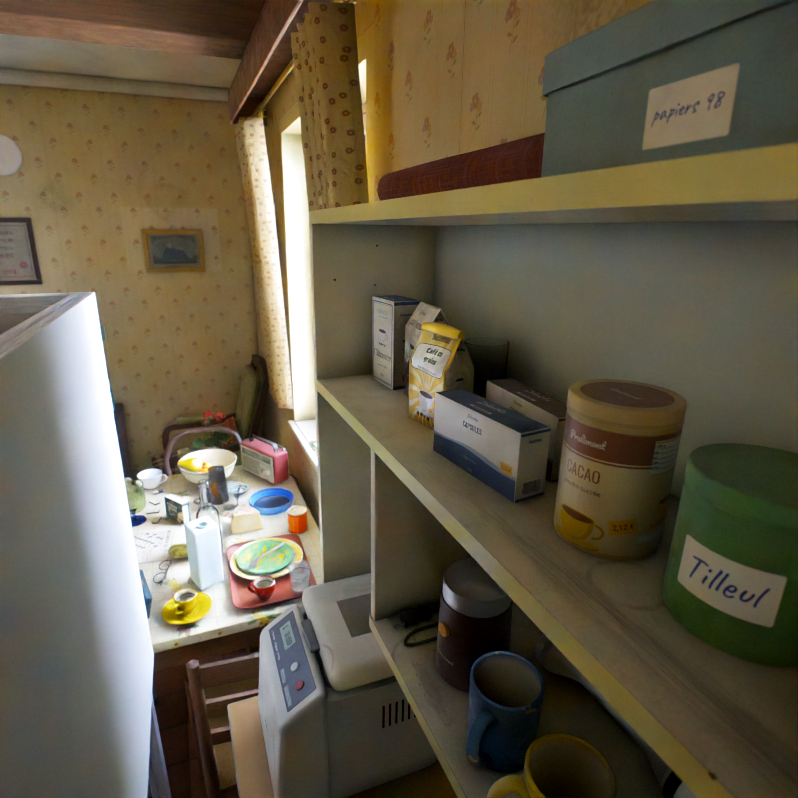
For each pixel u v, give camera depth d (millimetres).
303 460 2417
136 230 3008
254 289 3346
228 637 1558
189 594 1536
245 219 3217
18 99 2632
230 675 1194
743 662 321
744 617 315
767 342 431
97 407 861
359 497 1052
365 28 1195
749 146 259
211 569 1620
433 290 986
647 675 312
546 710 628
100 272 2998
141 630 1060
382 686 860
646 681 307
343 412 801
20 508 455
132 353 3185
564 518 447
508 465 514
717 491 316
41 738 436
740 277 447
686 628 348
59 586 542
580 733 598
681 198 237
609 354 597
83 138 2787
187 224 3102
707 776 254
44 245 2856
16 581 426
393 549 749
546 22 648
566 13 615
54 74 2644
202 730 1229
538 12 660
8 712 378
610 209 298
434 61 918
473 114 823
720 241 460
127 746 782
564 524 448
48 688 470
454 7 839
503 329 789
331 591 1018
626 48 322
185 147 2984
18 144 2685
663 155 308
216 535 1605
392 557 752
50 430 574
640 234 539
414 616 767
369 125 1237
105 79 2733
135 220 2992
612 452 400
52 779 449
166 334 3230
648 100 314
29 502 480
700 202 228
